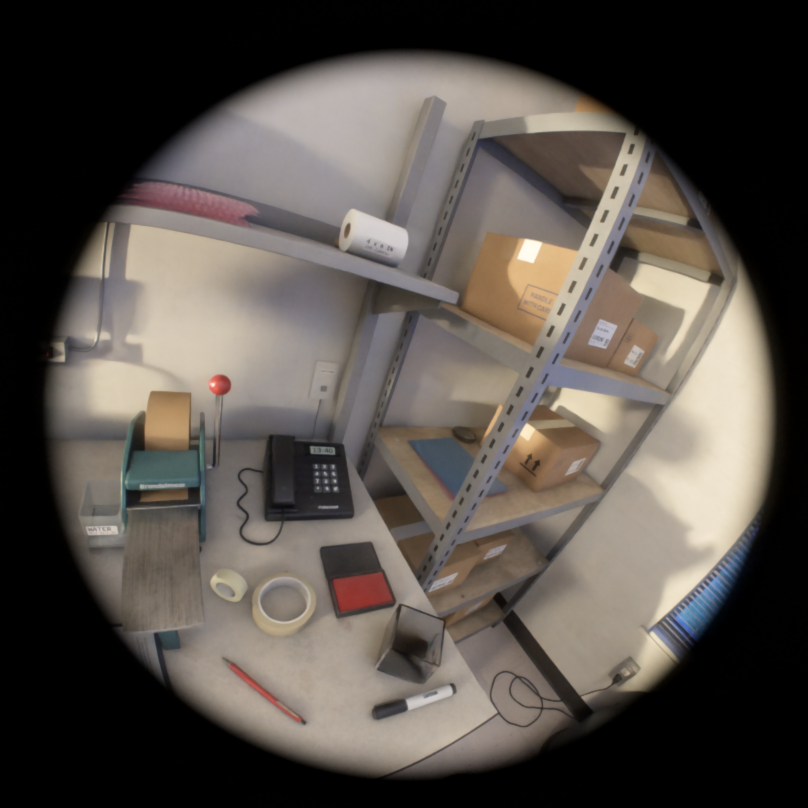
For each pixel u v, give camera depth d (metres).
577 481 1.152
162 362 0.643
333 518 0.688
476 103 0.648
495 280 0.736
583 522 1.224
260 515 0.635
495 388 1.242
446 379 1.087
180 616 0.336
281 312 0.717
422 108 0.588
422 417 1.130
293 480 0.658
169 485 0.455
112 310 0.543
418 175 0.637
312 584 0.545
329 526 0.672
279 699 0.373
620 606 1.137
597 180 0.684
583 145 0.553
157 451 0.490
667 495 1.039
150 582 0.353
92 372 0.575
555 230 0.964
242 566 0.526
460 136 0.680
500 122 0.596
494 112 0.677
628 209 0.422
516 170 0.770
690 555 0.956
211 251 0.584
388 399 0.986
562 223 0.962
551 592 1.392
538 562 1.321
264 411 0.827
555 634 1.355
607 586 1.188
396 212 0.661
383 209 0.699
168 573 0.374
